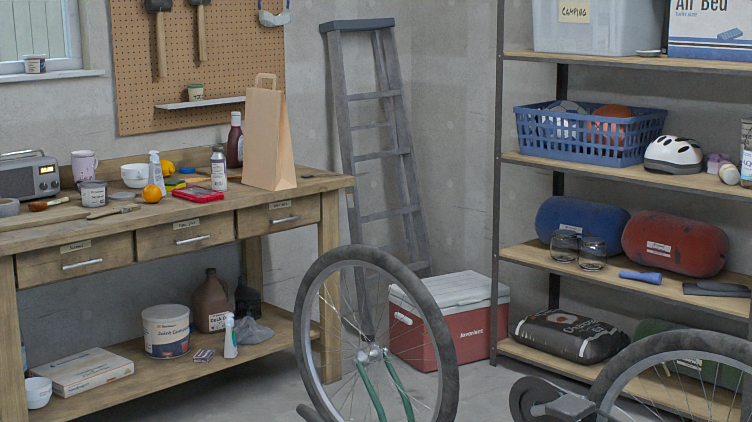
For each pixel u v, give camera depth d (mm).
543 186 4523
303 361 3041
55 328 3874
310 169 4119
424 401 3960
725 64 3334
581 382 4132
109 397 3482
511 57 3951
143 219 3311
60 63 3767
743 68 3246
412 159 4791
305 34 4502
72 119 3776
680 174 3627
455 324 4249
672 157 3615
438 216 5057
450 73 4828
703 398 3729
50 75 3648
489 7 4578
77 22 3788
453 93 4836
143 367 3751
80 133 3809
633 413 3833
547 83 4408
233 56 4218
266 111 3709
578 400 2191
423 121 5021
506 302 4366
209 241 3580
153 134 4035
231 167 4153
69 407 3403
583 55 3777
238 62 4242
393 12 4866
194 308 4134
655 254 3833
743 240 3842
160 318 3800
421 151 5068
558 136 4001
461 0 4697
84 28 3779
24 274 3103
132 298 4096
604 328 4152
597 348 4046
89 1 3744
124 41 3849
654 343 2130
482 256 4878
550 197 4259
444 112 4902
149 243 3404
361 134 4854
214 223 3582
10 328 3098
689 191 3468
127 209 3379
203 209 3475
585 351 4024
